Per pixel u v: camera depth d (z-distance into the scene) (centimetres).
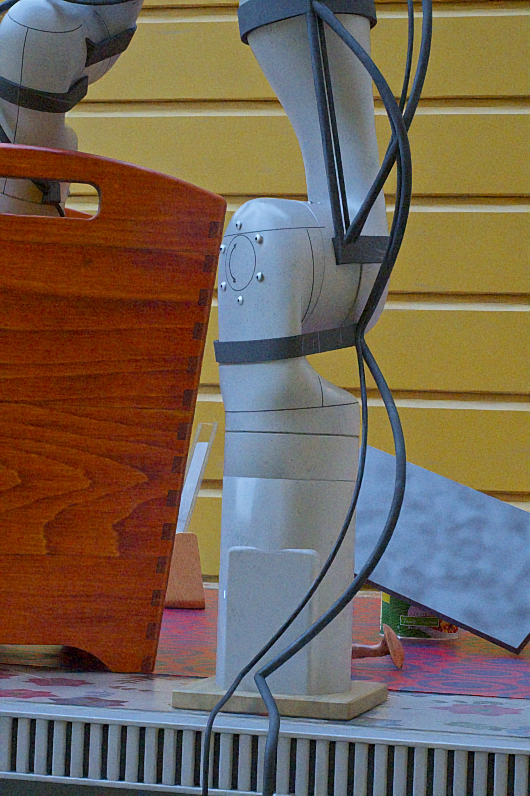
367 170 138.2
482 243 266.0
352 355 270.0
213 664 161.8
